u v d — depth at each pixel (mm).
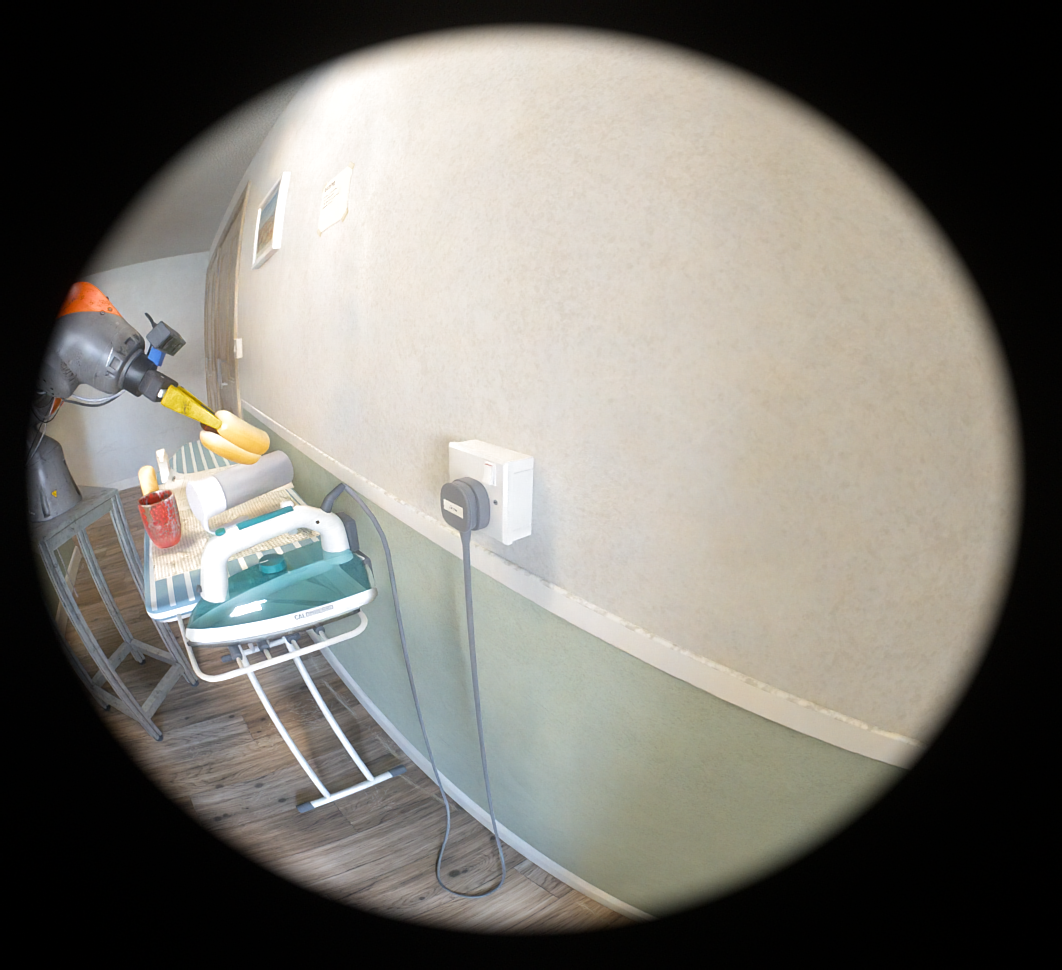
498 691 574
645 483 330
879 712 203
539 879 672
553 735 507
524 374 393
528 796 626
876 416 195
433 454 534
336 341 690
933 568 176
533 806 628
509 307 385
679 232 251
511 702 557
